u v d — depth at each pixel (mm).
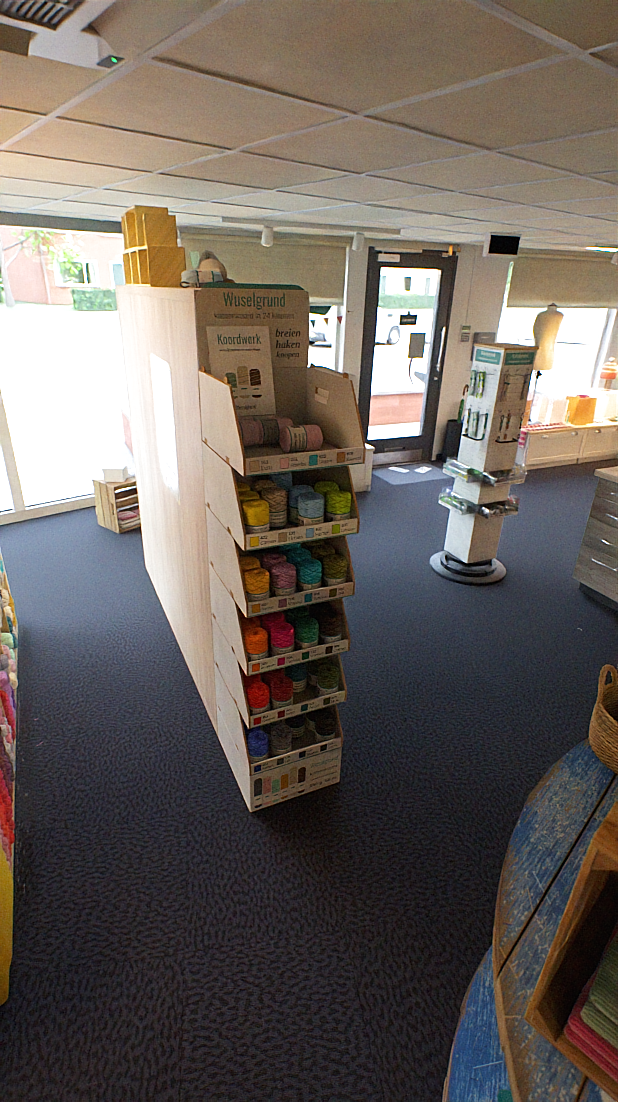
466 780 2315
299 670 2075
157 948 1705
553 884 1121
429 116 1526
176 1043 1493
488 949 1671
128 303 2872
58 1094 1394
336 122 1582
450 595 3716
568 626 3402
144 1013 1552
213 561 2040
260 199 3069
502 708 2720
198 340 1762
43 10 872
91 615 3396
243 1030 1522
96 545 4299
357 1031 1525
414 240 5408
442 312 5896
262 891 1872
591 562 3623
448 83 1279
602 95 1333
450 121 1567
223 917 1792
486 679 2920
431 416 6389
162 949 1702
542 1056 868
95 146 1957
